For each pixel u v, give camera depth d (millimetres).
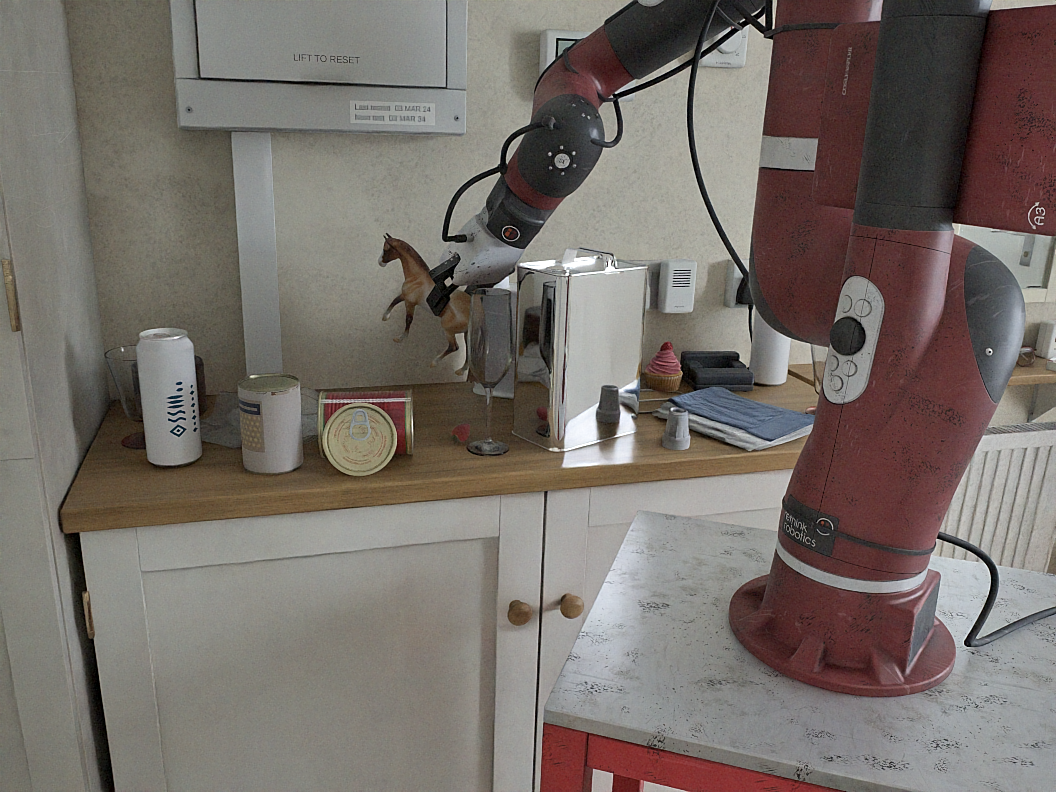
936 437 735
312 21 1181
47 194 1023
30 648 968
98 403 1258
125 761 1107
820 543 783
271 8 1162
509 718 1255
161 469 1097
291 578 1104
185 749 1134
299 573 1105
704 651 824
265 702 1146
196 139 1279
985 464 1800
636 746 724
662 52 1097
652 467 1179
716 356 1543
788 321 913
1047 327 1780
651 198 1505
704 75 1466
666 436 1225
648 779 729
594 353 1186
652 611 888
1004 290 750
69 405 1074
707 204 1067
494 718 1249
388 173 1370
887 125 700
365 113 1240
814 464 787
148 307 1329
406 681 1197
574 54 1130
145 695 1088
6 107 872
